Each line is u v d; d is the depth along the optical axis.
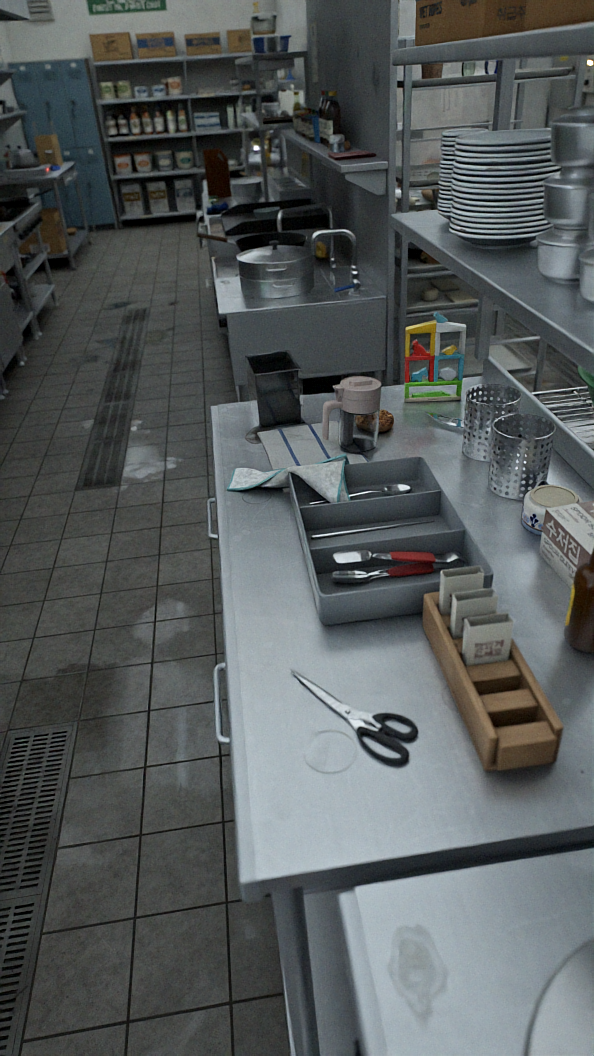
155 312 5.667
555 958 0.660
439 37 1.228
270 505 1.379
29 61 7.940
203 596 2.527
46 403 4.165
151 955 1.503
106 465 3.446
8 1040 1.389
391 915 0.702
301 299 2.793
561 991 0.621
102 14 8.167
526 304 0.974
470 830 0.773
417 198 4.286
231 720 0.925
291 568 1.200
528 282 1.066
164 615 2.450
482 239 1.231
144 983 1.458
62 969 1.491
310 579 1.153
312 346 2.825
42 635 2.399
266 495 1.413
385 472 1.394
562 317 0.916
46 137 7.213
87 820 1.786
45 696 2.159
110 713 2.084
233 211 4.268
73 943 1.534
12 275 5.160
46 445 3.676
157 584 2.606
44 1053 1.366
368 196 2.867
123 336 5.184
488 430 1.436
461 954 0.668
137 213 8.979
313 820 0.795
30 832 1.769
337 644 1.034
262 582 1.171
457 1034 0.614
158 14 8.237
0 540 2.923
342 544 1.152
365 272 3.098
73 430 3.816
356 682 0.968
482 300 1.726
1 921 1.586
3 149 7.347
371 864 0.757
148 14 8.224
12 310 4.553
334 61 3.211
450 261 1.253
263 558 1.229
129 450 3.569
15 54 8.260
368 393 1.457
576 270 1.020
